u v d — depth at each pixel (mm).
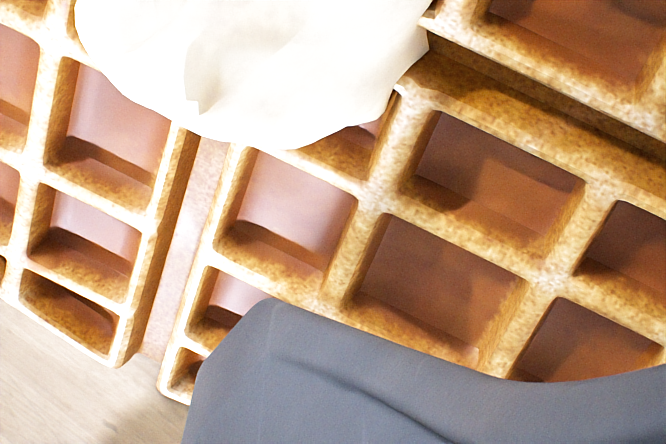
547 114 179
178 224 219
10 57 207
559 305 199
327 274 208
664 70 163
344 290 205
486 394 71
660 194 176
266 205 208
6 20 195
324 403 107
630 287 190
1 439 297
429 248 201
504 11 171
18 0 195
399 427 95
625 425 53
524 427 63
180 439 274
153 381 265
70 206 224
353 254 200
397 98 184
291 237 210
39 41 195
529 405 64
